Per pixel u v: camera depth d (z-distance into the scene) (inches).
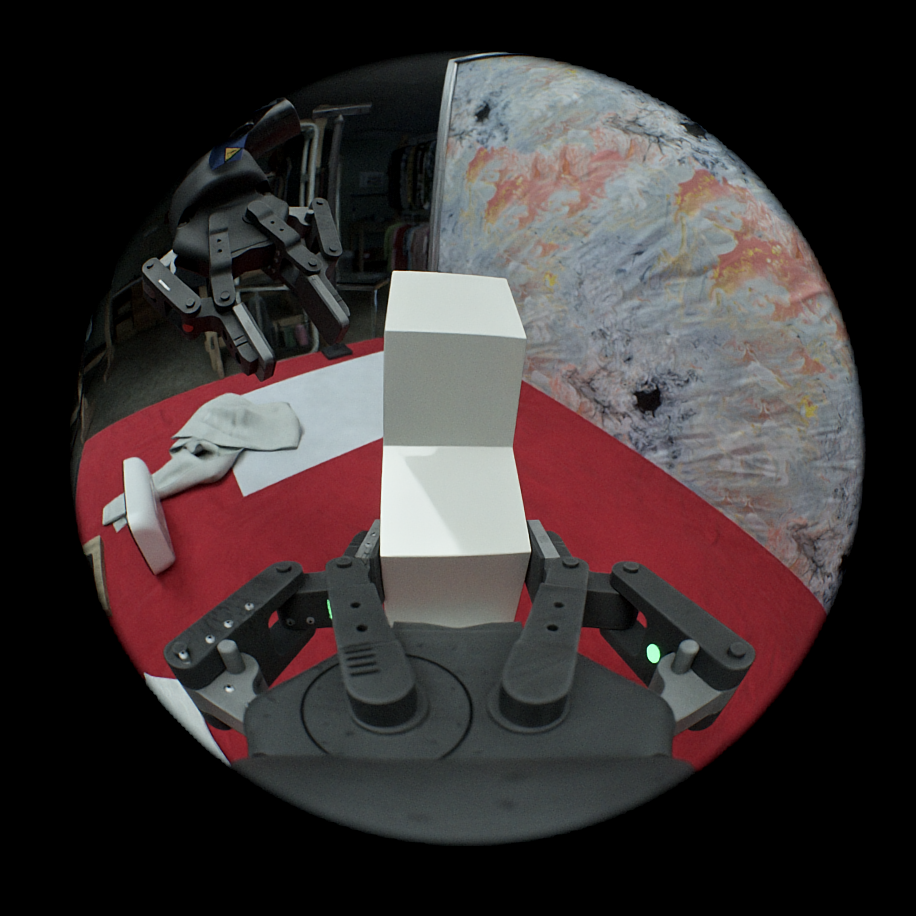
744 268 13.44
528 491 19.70
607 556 16.42
